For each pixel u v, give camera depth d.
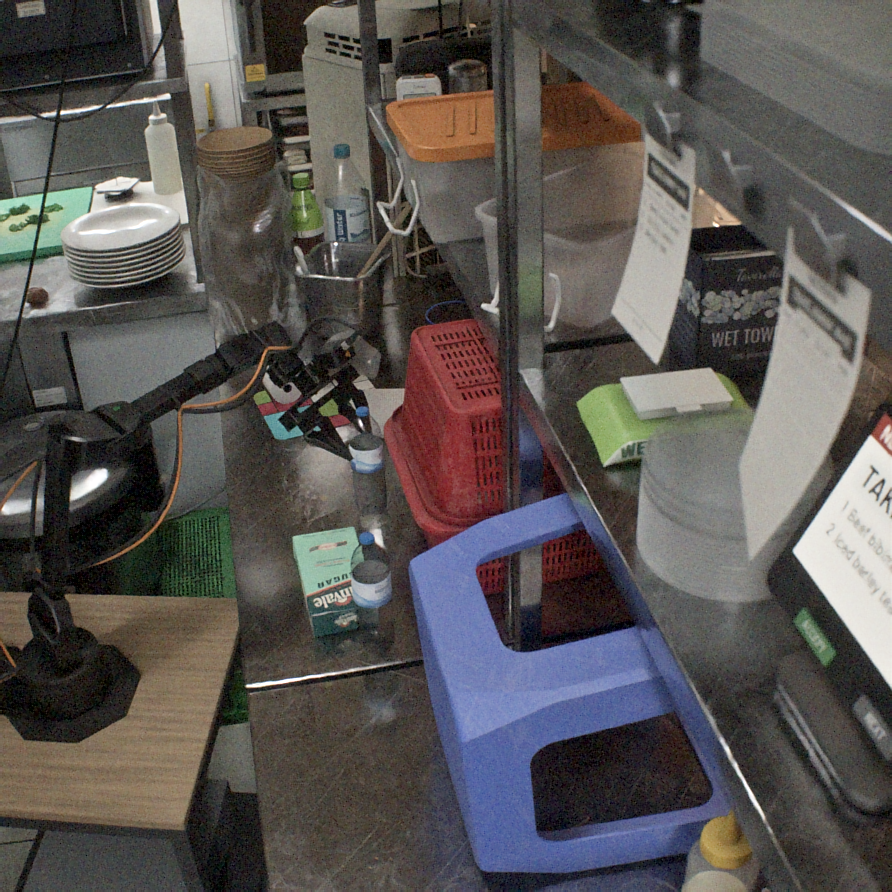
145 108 3.618
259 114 4.482
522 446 1.264
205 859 1.841
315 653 1.478
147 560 2.300
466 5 2.383
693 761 1.280
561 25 0.873
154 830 1.470
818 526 0.790
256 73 3.617
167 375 2.460
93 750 1.570
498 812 1.083
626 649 1.034
